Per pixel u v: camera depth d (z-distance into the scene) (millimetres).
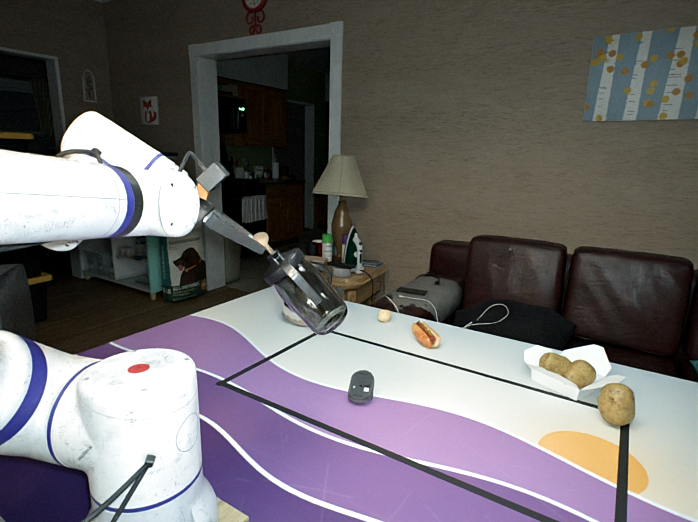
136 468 596
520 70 2474
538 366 1177
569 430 1029
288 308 1595
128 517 612
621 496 831
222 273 4363
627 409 1020
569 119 2391
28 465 873
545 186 2517
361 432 1002
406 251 3063
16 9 3749
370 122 3025
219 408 1082
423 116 2820
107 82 4470
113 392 580
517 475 879
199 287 4053
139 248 4241
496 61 2531
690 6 2047
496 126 2597
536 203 2559
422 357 1380
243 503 793
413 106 2842
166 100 4089
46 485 823
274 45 3311
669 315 1961
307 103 7161
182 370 642
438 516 775
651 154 2229
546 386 1222
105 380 609
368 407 1102
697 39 2041
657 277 1978
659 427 1049
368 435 992
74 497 797
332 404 1111
